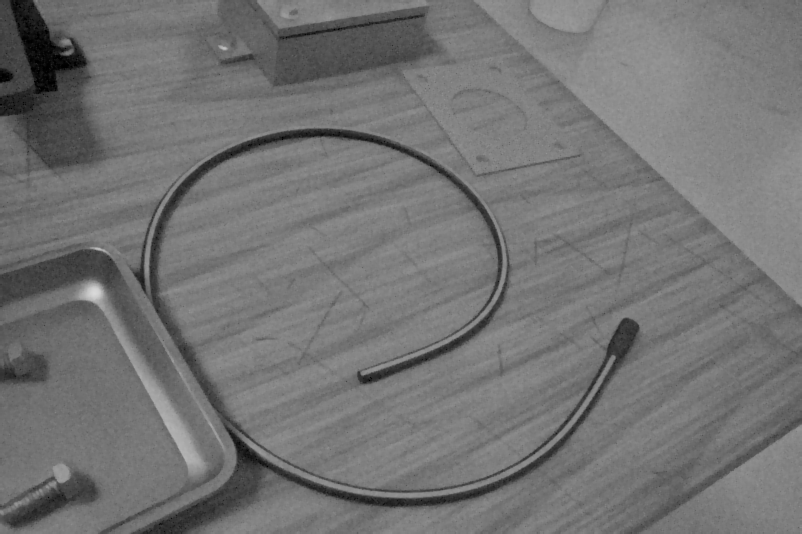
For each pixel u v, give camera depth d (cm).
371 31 50.3
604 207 47.9
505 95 53.6
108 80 46.2
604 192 48.9
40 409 31.5
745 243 185.1
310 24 47.1
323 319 37.7
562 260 43.9
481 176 47.4
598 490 34.5
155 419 32.3
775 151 214.9
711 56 244.0
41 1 50.0
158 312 35.4
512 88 54.2
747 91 233.9
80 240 37.8
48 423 31.2
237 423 33.1
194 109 46.1
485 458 34.4
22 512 28.0
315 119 47.8
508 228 44.8
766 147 215.3
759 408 39.7
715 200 194.1
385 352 37.2
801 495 140.1
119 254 35.0
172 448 31.6
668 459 36.4
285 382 34.9
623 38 240.0
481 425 35.5
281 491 31.5
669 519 131.3
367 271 40.4
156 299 36.5
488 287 41.4
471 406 36.1
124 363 33.7
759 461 143.3
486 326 39.5
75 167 41.0
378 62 52.6
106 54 47.8
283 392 34.6
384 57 52.6
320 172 44.7
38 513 28.8
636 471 35.6
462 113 51.3
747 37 257.9
